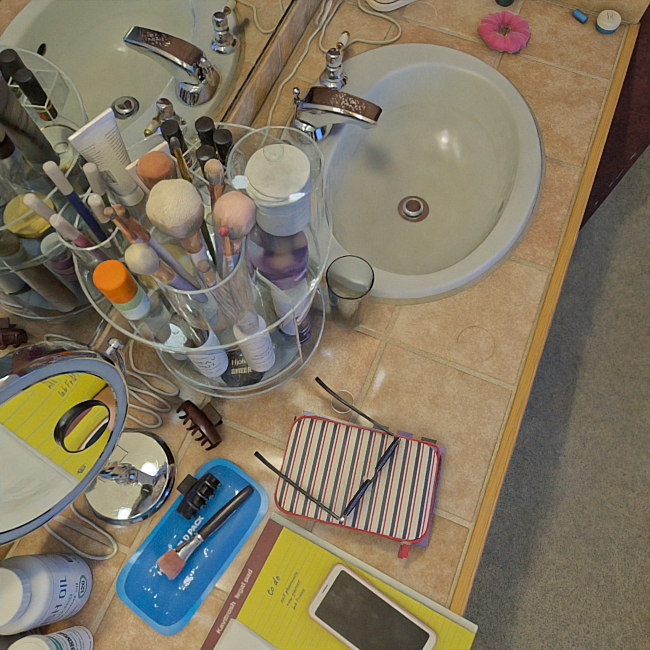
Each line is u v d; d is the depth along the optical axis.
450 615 0.742
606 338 1.737
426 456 0.758
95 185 0.521
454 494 0.798
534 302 0.898
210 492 0.782
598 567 1.515
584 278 1.807
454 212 1.099
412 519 0.730
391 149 1.136
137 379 0.856
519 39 1.058
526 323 0.886
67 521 0.788
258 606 0.743
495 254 0.909
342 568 0.748
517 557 1.524
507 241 0.917
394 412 0.838
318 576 0.755
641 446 1.624
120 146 0.573
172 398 0.848
